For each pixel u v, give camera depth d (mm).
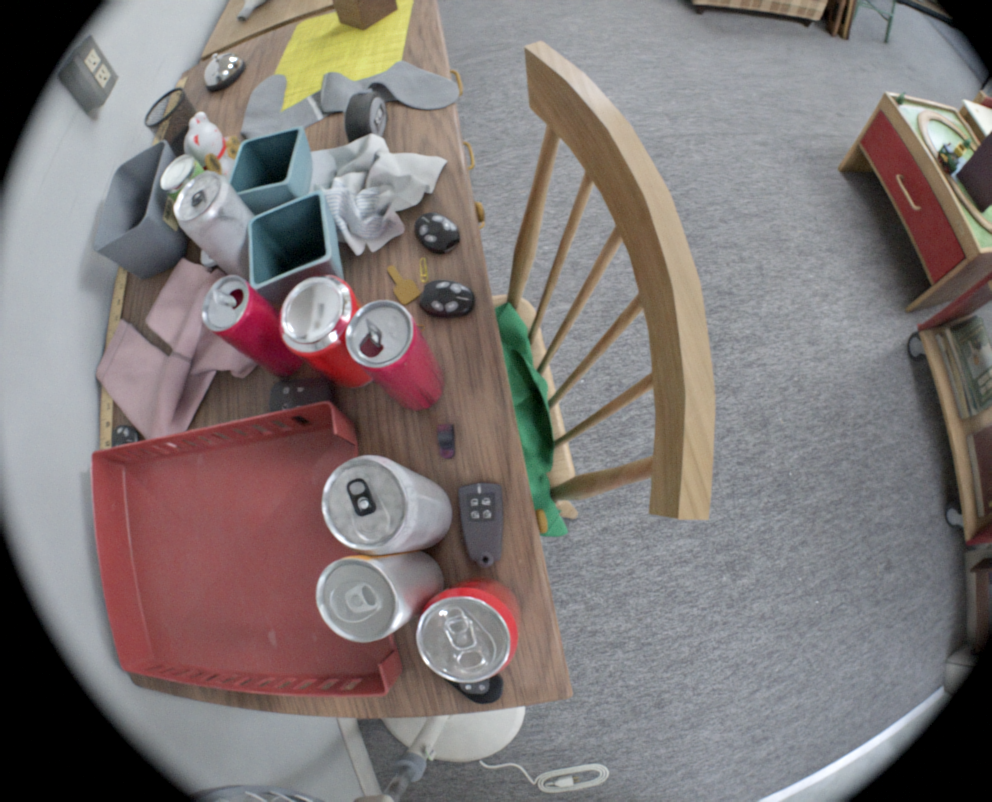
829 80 1659
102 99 440
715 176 1452
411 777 573
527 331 787
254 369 487
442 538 421
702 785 868
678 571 1088
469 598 305
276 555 420
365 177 543
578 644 1040
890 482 1114
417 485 323
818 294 1310
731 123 1536
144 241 461
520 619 365
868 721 863
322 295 390
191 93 672
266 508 435
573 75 396
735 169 1463
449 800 887
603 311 1309
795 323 1282
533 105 485
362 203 515
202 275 512
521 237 654
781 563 1073
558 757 934
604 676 1009
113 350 494
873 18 1957
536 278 1346
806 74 1663
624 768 911
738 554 1091
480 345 487
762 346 1263
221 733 495
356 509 295
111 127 520
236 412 472
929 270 1120
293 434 458
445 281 499
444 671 292
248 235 437
